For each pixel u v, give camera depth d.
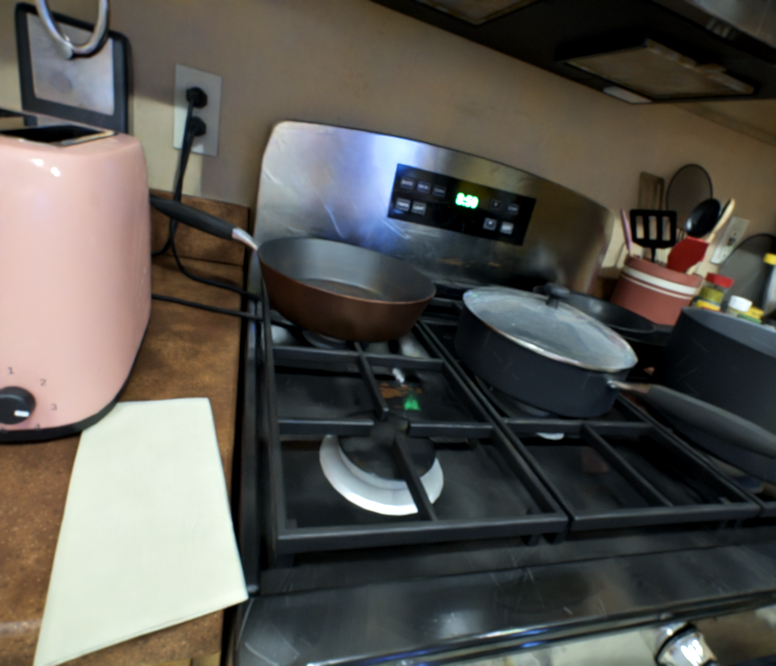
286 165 0.659
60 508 0.268
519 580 0.301
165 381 0.410
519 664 0.295
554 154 0.873
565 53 0.648
